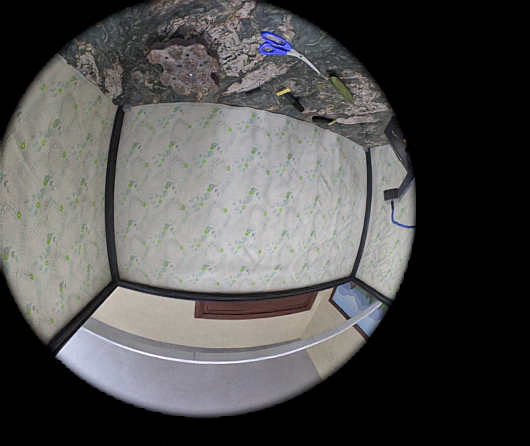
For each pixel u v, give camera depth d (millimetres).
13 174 135
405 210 251
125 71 304
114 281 586
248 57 258
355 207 561
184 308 984
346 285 676
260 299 571
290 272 592
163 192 575
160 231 590
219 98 495
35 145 189
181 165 565
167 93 466
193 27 169
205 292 610
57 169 290
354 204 560
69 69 187
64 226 333
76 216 386
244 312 970
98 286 479
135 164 567
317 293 912
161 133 555
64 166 316
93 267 467
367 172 523
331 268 589
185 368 755
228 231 585
